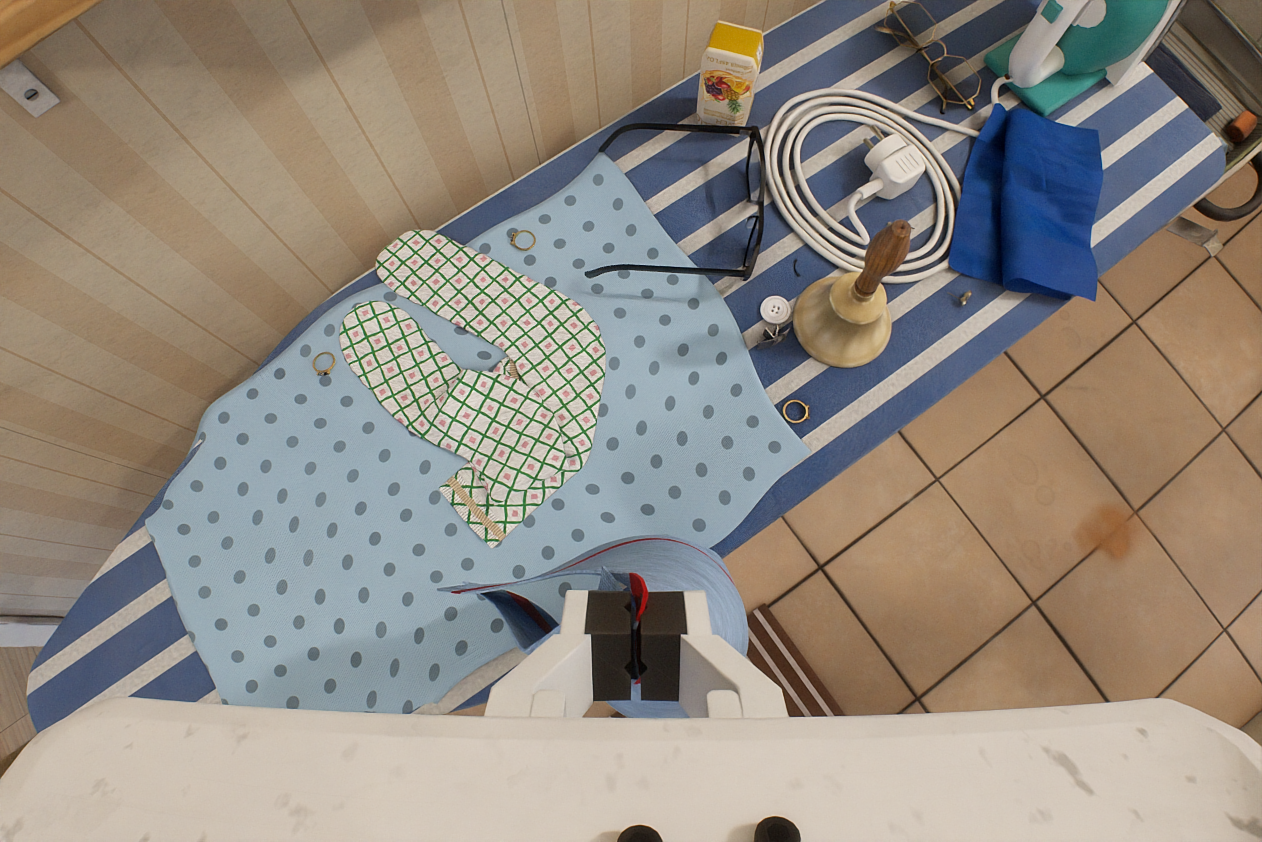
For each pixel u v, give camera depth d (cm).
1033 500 143.6
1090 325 153.3
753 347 61.2
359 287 63.8
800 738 11.0
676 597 15.9
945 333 61.1
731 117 63.7
